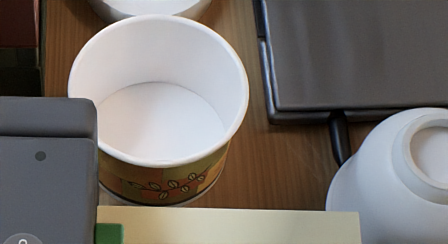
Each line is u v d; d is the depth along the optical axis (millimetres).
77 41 778
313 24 744
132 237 620
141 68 740
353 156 675
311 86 722
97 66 718
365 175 630
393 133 629
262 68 746
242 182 718
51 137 586
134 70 741
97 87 731
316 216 618
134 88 749
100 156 686
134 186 692
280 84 724
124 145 729
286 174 718
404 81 719
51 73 767
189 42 714
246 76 682
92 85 724
